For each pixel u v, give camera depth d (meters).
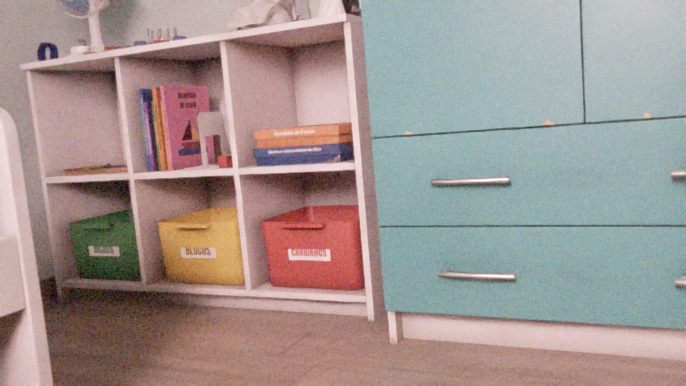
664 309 1.272
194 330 1.788
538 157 1.333
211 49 1.988
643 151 1.249
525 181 1.351
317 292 1.803
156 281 2.096
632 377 1.268
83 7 2.100
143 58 2.070
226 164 1.897
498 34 1.333
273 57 2.025
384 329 1.662
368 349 1.533
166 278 2.132
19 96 2.184
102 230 2.151
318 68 2.087
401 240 1.488
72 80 2.292
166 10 2.332
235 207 2.261
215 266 1.978
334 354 1.519
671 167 1.232
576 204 1.314
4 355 1.129
